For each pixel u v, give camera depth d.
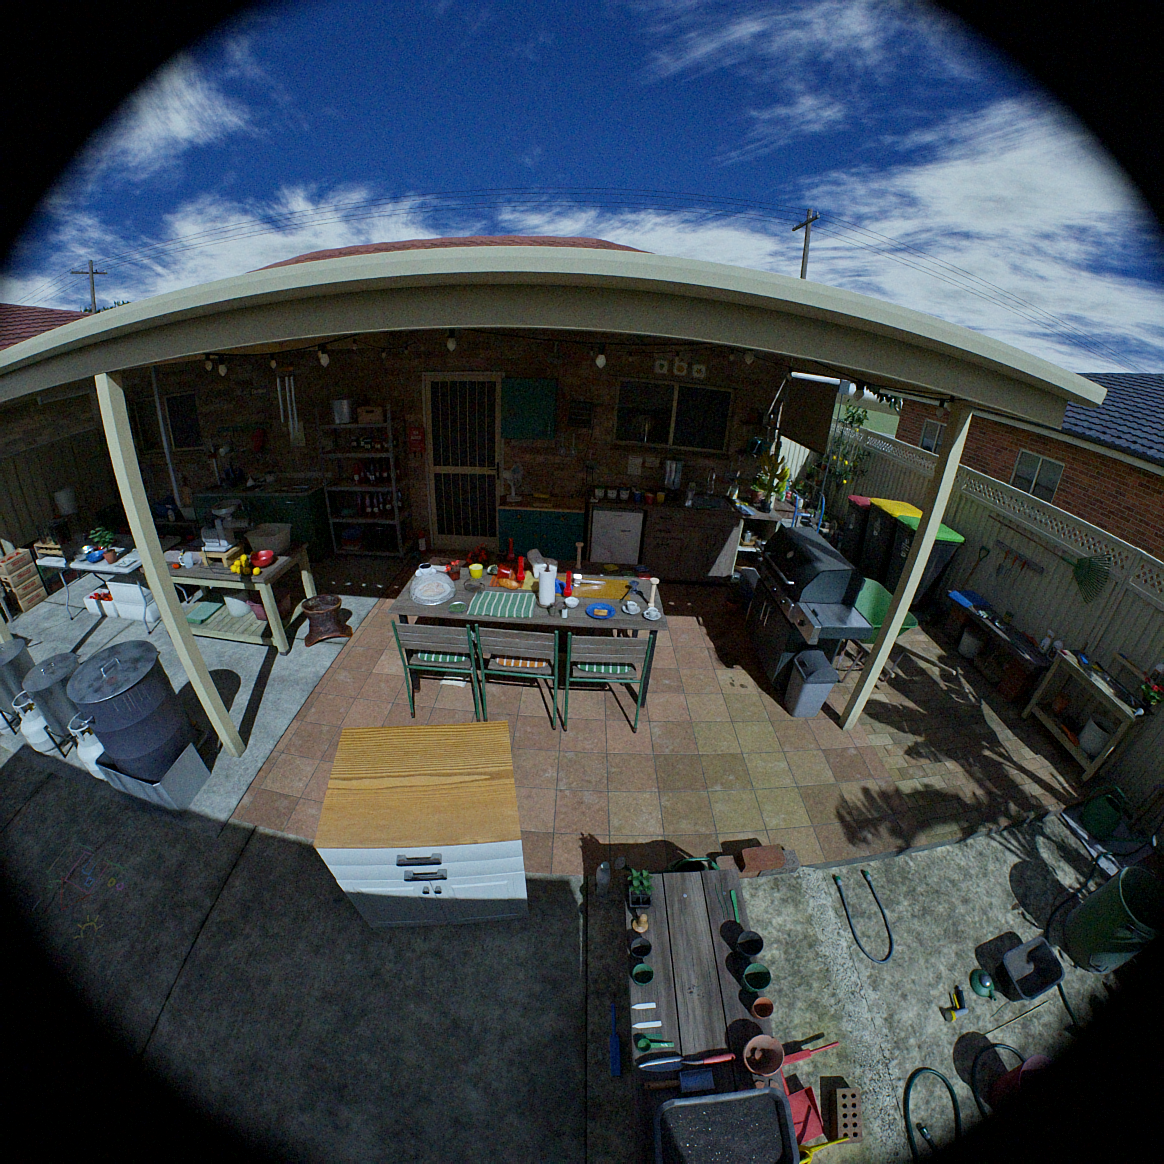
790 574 3.143
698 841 2.249
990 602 3.971
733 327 1.319
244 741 2.491
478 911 1.704
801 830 2.289
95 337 1.094
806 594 2.953
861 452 6.321
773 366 4.376
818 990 1.471
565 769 2.678
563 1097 1.115
